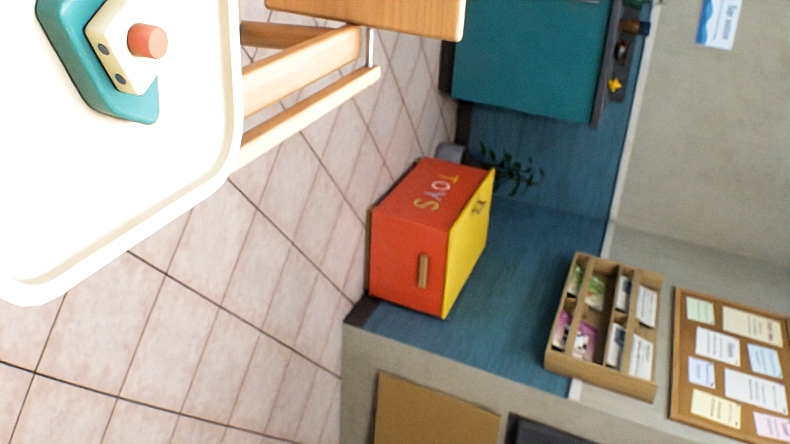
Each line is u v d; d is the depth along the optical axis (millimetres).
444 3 754
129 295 1591
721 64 3461
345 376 3092
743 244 3760
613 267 3429
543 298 3261
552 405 2689
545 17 3221
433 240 2870
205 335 1941
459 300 3193
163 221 491
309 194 2403
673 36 3507
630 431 2589
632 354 2843
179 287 1775
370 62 825
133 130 463
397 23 786
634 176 3867
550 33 3240
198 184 529
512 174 3818
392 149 3147
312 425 2887
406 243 2932
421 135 3538
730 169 3639
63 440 1462
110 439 1622
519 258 3579
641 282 3399
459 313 3101
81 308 1446
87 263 426
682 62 3537
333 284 2791
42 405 1382
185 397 1907
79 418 1502
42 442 1398
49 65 383
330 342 2889
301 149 2272
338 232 2725
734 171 3634
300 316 2539
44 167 396
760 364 2897
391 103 3011
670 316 3204
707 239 3833
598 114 3272
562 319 2988
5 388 1274
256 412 2353
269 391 2417
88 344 1488
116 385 1608
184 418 1923
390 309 3090
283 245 2289
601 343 2962
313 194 2431
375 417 3113
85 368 1493
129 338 1621
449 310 3116
